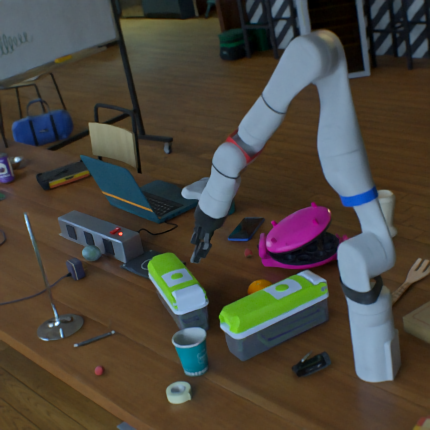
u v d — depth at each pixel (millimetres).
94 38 5280
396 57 6963
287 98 1559
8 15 4765
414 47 6833
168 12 10804
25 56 4901
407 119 5430
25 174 3419
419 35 6743
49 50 5028
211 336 1983
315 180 4725
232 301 2122
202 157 5451
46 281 2090
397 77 6399
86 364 1965
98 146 3943
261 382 1772
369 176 1566
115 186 2734
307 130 5581
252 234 2460
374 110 5728
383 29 6566
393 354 1681
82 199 3017
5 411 3126
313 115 5867
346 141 1533
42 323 2185
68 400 3122
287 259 2219
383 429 1556
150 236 2597
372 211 1587
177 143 5828
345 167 1542
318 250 2219
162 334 2032
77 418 3004
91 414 3013
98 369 1895
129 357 1961
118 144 3810
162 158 5582
